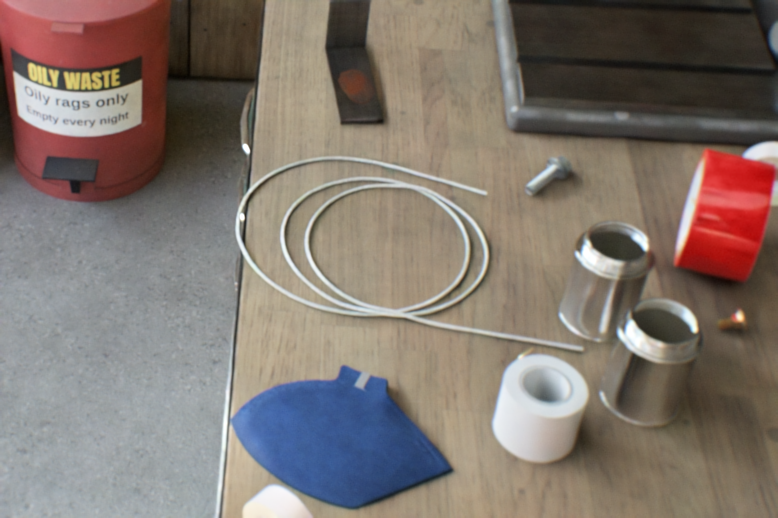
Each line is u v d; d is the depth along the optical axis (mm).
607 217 1218
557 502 993
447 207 1218
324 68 1372
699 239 1113
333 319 1117
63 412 2178
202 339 2299
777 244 1198
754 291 1155
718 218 1104
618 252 1115
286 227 1197
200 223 2510
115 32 2304
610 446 1031
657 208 1228
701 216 1107
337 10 1361
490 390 1067
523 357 1071
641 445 1033
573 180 1254
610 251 1117
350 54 1382
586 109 1290
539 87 1297
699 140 1291
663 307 1036
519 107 1290
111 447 2130
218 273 2415
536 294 1145
